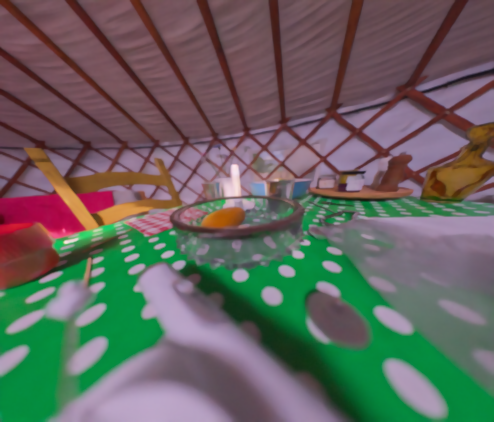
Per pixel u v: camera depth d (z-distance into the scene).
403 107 0.870
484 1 0.497
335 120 1.088
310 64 0.773
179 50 0.742
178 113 1.197
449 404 0.056
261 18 0.607
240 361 0.050
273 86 0.919
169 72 0.858
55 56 0.753
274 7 0.558
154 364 0.066
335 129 1.114
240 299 0.111
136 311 0.106
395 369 0.067
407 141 0.918
